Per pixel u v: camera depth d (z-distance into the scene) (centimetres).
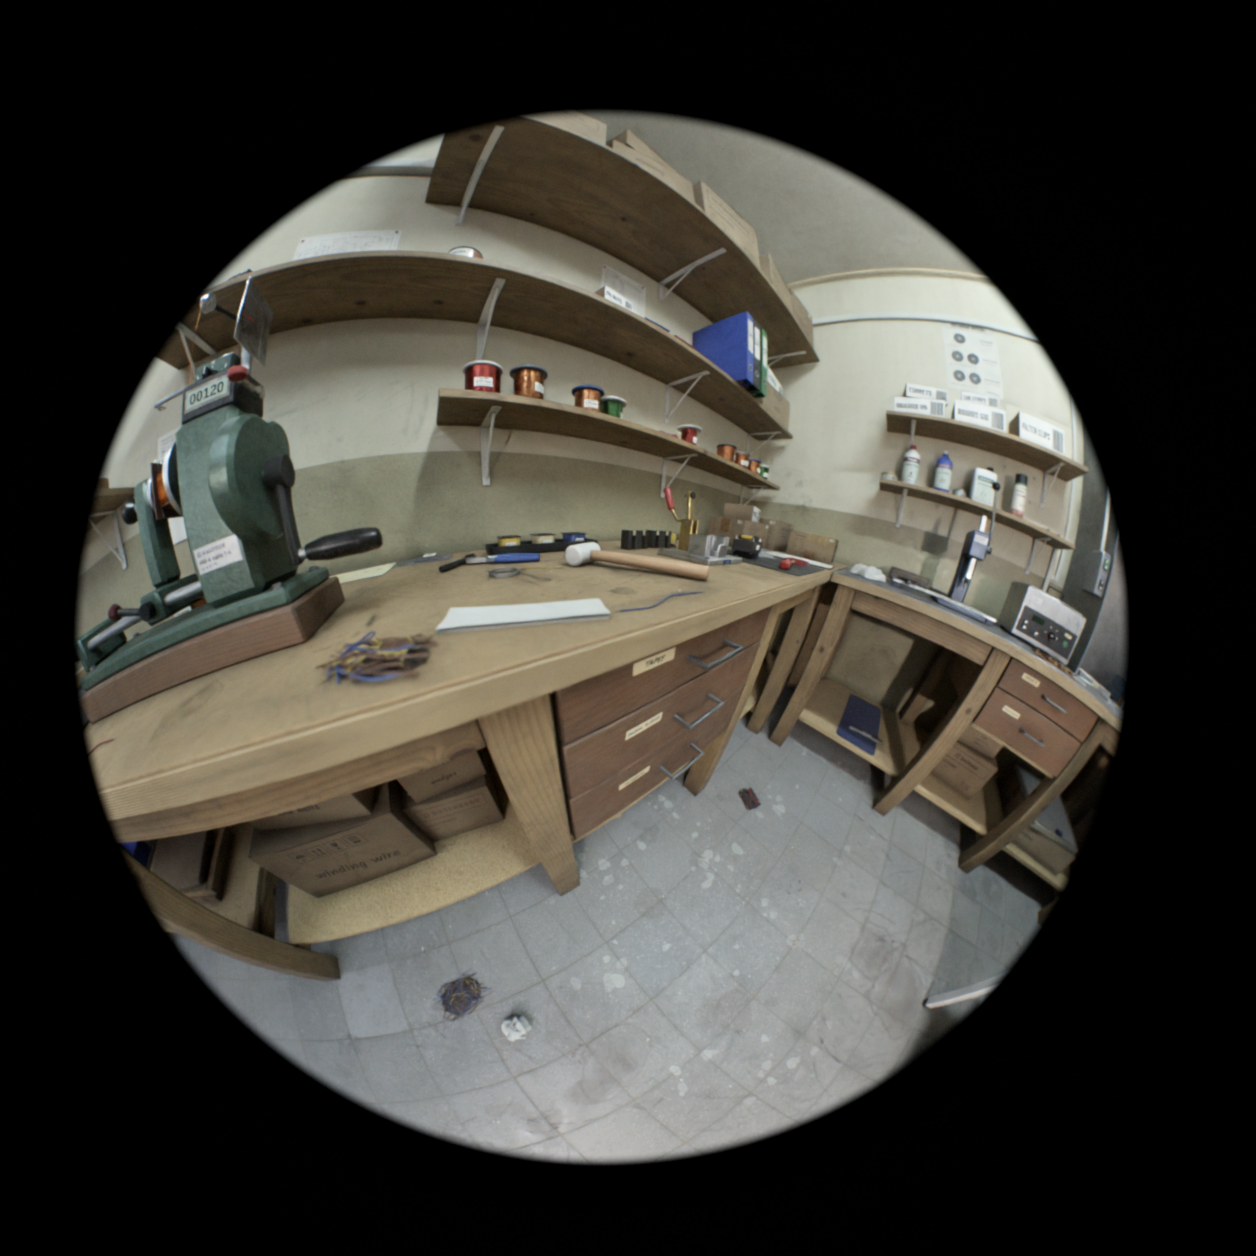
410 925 40.6
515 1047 18.2
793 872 57.0
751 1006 25.1
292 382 22.5
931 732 72.5
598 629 21.5
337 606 25.6
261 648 14.1
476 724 21.3
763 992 27.6
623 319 43.1
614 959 41.4
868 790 77.2
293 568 19.9
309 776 12.9
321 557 17.3
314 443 33.7
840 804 75.1
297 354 19.2
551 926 48.8
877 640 103.8
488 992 30.2
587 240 33.5
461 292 27.5
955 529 57.7
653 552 68.2
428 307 29.0
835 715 101.2
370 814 37.1
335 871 32.3
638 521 101.1
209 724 6.5
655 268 45.5
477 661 16.4
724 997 29.1
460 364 44.5
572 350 57.0
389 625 21.3
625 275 47.5
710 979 34.2
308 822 30.0
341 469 40.7
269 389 19.3
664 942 45.0
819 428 96.2
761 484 119.4
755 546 68.1
